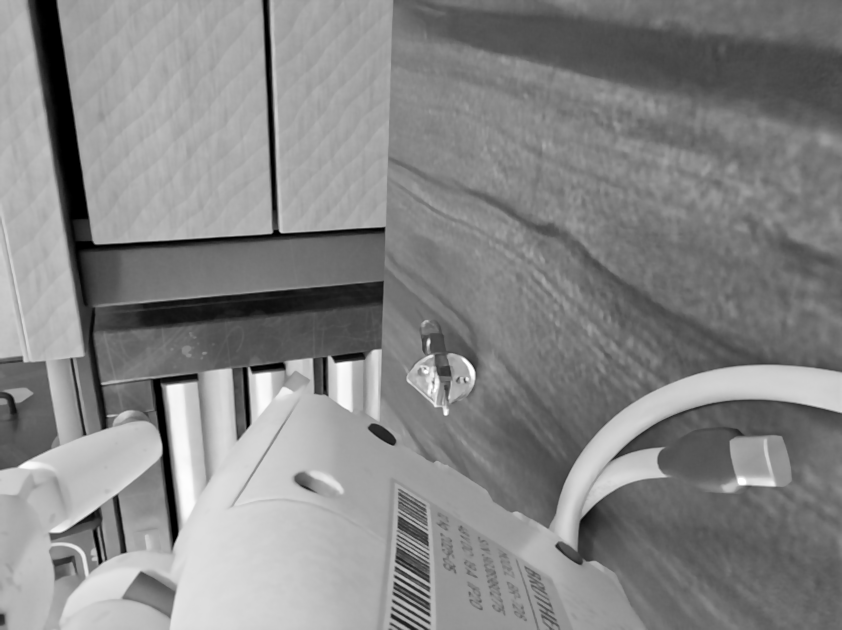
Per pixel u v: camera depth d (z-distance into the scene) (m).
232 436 0.694
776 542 0.127
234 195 0.431
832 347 0.112
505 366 0.222
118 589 0.076
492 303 0.226
